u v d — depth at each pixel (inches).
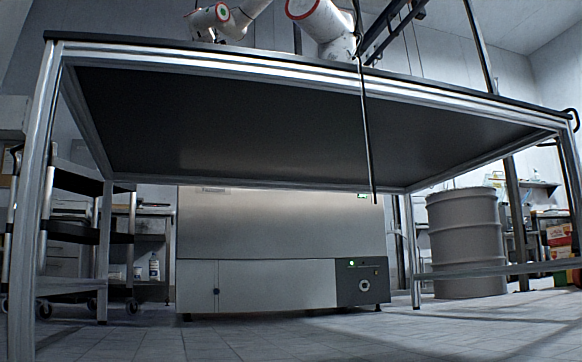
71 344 43.83
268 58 37.73
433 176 83.37
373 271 90.74
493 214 110.38
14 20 6.06
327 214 91.45
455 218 111.69
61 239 88.60
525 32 224.40
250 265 83.52
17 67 154.21
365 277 89.80
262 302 82.03
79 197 148.50
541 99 241.08
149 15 178.42
